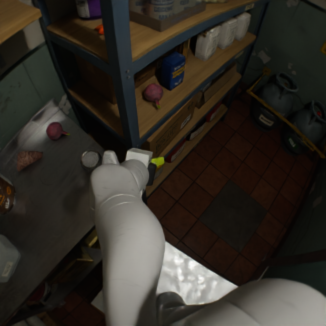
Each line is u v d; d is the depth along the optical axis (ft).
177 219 5.349
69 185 2.581
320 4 3.010
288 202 5.564
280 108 5.158
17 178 2.581
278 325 0.193
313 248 3.244
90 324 4.215
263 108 5.548
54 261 2.224
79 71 2.935
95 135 4.045
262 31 4.682
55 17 1.871
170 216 5.372
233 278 4.810
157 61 2.817
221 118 6.037
